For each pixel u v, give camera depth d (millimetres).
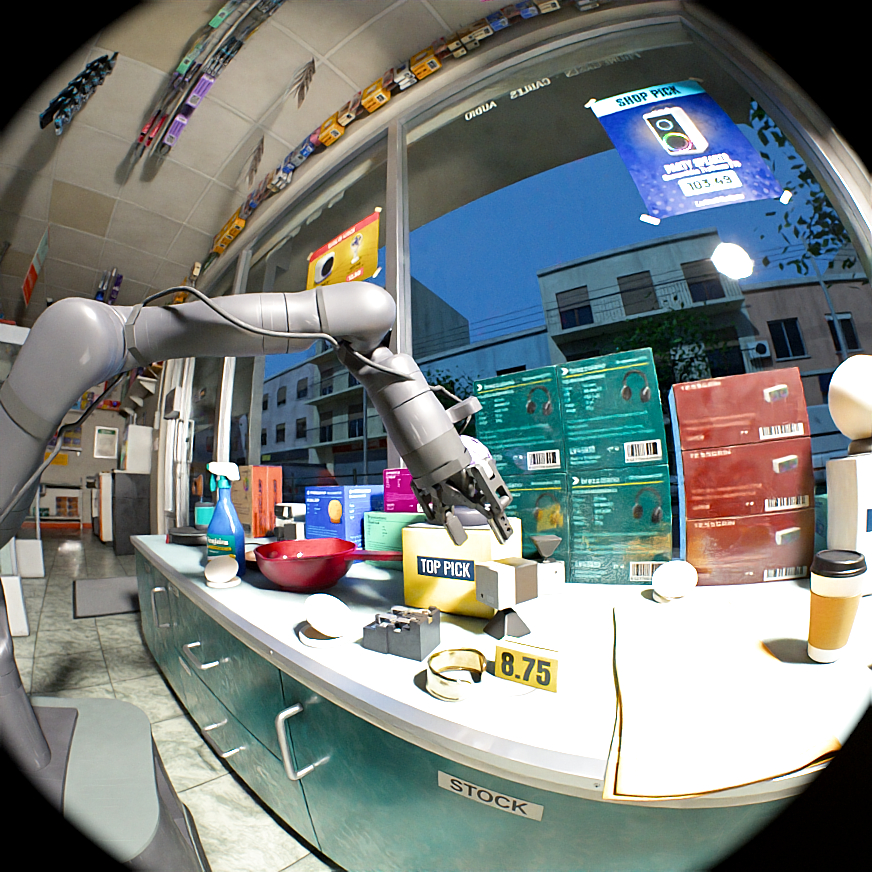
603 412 577
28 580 1391
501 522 364
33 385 188
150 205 1787
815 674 135
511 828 172
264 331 305
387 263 1180
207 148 1475
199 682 574
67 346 198
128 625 1250
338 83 1228
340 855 286
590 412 591
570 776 151
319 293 334
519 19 756
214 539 669
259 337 313
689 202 612
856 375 231
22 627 776
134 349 273
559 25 722
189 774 489
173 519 2621
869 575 185
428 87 1127
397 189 1205
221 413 1995
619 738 172
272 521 1286
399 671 317
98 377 234
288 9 727
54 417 211
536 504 636
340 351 393
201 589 555
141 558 951
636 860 104
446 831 204
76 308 197
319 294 333
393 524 782
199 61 873
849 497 242
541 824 160
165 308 294
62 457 3793
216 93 1112
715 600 357
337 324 339
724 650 238
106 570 2087
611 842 124
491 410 710
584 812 146
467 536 446
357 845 268
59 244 1754
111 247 2065
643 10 506
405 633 350
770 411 391
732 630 269
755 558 385
